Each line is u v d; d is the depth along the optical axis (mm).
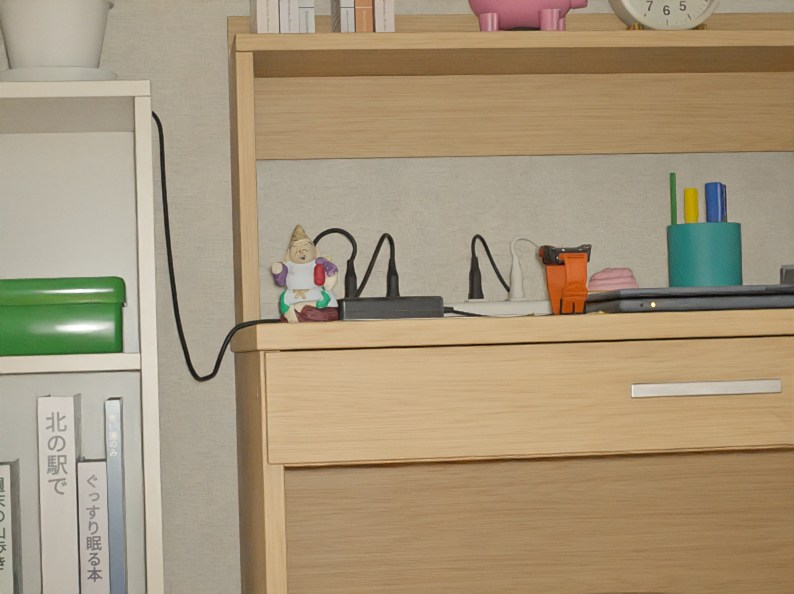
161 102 2132
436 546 2097
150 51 2132
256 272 1921
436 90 2131
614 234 2193
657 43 1978
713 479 2139
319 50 1935
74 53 1868
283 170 2147
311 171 2151
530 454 1600
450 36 1950
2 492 1833
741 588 2139
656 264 2198
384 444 1584
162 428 2121
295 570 2076
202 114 2137
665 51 2010
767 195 2218
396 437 1585
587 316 1598
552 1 2015
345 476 2087
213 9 2143
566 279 1662
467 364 1595
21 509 2065
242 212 1922
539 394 1601
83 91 1804
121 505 1822
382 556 2089
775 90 2181
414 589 2092
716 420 1620
